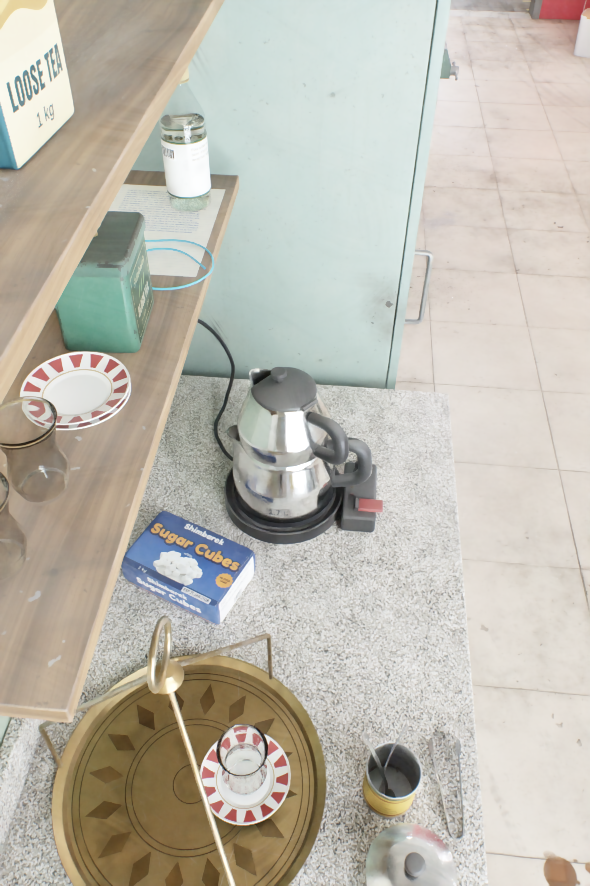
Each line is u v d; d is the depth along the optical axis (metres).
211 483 1.242
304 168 1.153
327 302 1.329
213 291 1.336
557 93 4.816
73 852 0.841
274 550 1.145
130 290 0.768
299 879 0.827
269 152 1.140
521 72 5.084
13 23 0.498
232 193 1.087
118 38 0.754
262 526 1.153
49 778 0.902
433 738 0.940
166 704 0.967
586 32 5.196
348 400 1.391
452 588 1.098
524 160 4.112
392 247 1.237
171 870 0.830
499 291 3.200
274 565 1.125
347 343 1.391
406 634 1.044
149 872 0.829
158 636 0.640
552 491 2.393
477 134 4.354
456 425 2.608
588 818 1.694
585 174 3.995
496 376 2.798
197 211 1.047
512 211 3.701
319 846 0.850
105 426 0.738
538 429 2.596
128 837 0.854
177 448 1.299
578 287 3.226
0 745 0.866
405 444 1.310
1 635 0.573
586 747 1.809
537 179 3.950
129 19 0.798
